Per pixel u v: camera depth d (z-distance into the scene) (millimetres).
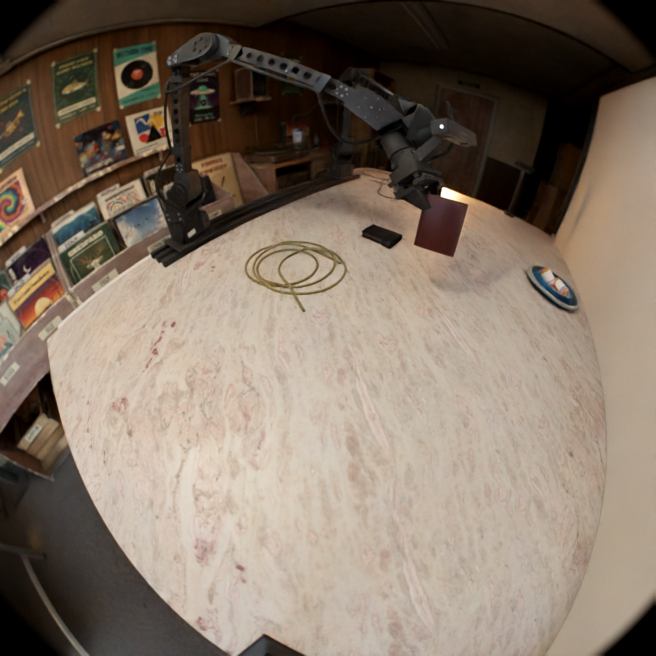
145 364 371
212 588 158
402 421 329
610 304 388
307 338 427
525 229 952
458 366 393
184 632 347
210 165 1506
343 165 1049
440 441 306
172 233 610
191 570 169
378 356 406
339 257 593
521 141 1981
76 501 650
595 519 155
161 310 465
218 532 214
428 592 161
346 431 319
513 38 518
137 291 510
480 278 583
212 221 731
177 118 363
